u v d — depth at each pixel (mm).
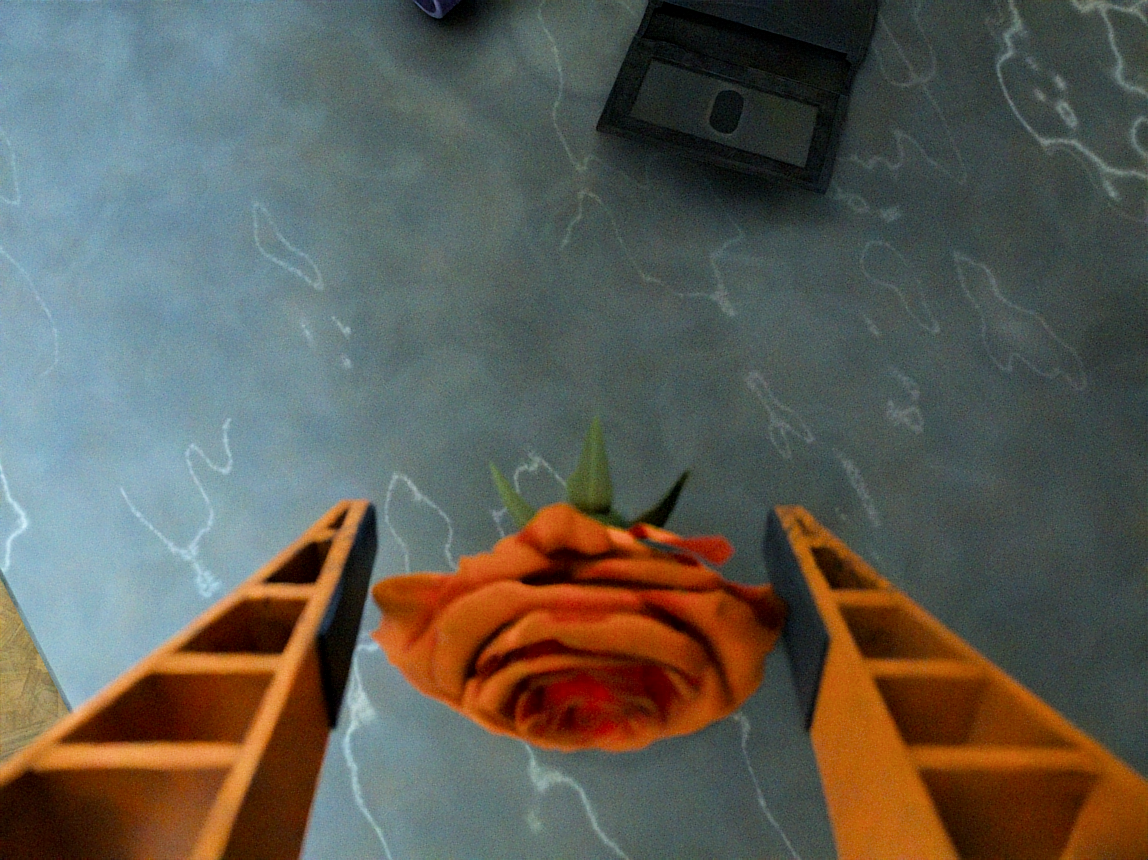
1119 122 343
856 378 330
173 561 323
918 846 86
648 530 125
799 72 345
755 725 313
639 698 122
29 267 338
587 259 337
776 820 309
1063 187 339
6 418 331
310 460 328
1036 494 324
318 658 113
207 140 345
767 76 342
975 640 317
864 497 324
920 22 349
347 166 343
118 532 325
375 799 311
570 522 114
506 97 346
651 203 340
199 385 332
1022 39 348
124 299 336
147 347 334
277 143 345
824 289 335
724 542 120
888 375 330
